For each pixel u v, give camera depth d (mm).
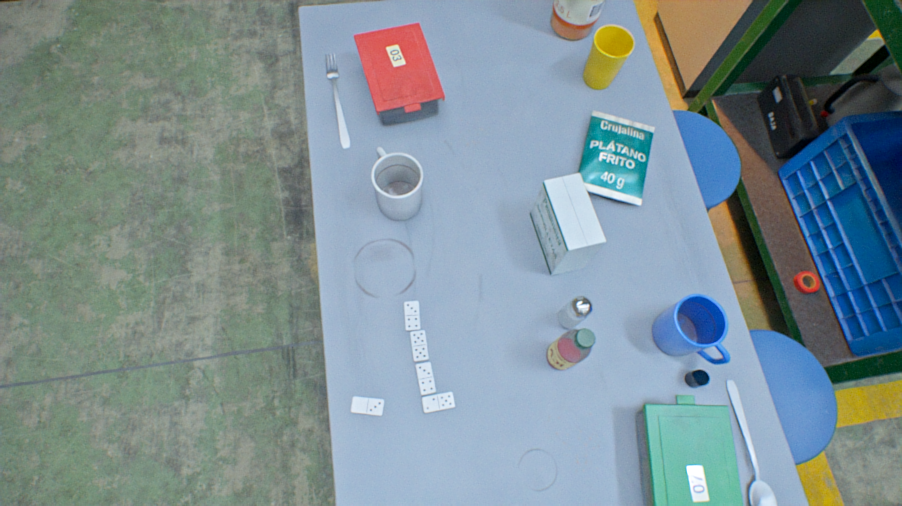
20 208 1656
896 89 1528
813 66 1879
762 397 847
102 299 1575
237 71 1881
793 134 1639
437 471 780
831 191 1471
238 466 1442
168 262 1626
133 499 1399
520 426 809
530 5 1099
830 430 1125
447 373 829
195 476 1427
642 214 947
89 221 1656
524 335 858
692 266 918
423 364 824
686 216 951
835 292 1501
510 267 897
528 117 1003
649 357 858
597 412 823
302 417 1495
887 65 1731
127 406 1477
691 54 1843
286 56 1916
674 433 757
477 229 917
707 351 867
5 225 1635
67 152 1732
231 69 1882
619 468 797
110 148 1747
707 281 910
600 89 1034
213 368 1526
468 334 853
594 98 1028
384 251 893
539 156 975
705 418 767
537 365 842
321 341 1571
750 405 841
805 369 1169
